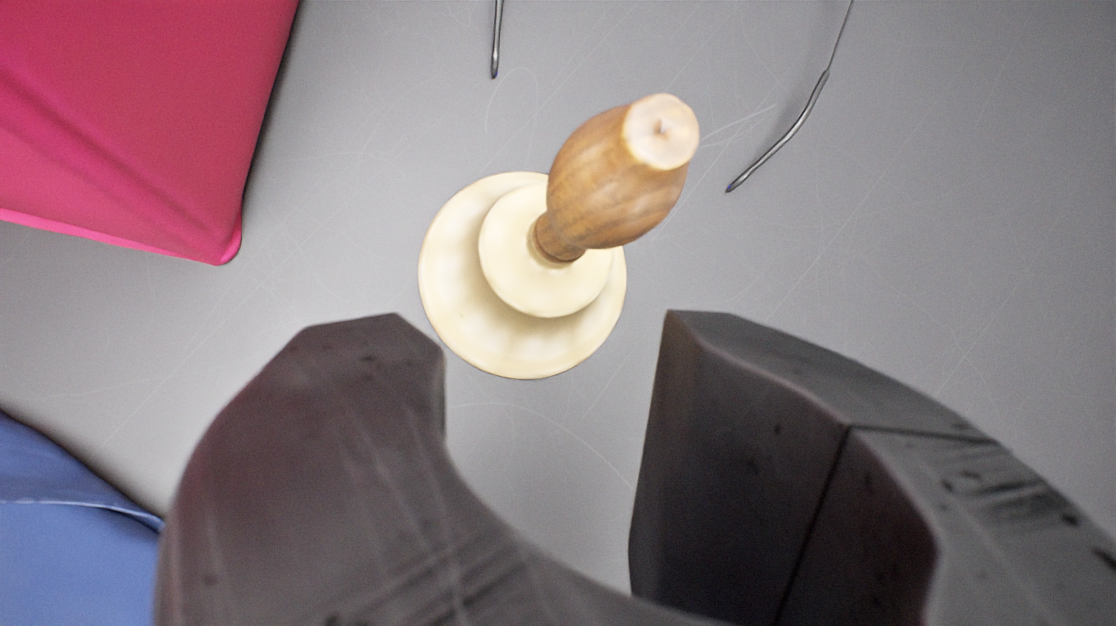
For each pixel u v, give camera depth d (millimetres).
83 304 231
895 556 61
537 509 253
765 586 88
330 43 259
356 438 63
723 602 98
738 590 94
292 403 71
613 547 256
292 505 53
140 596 203
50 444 214
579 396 261
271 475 57
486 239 207
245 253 244
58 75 114
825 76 268
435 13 269
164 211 181
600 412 262
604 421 262
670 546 110
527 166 269
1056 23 333
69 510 204
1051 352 307
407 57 265
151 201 171
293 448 61
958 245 304
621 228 127
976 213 308
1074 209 320
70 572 200
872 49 308
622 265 263
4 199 183
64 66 115
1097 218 322
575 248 172
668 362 117
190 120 172
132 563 204
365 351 88
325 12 260
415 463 59
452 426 250
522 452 254
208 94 180
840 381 83
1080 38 335
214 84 182
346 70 259
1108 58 337
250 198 246
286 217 248
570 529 254
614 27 284
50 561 200
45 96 114
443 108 265
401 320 103
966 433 71
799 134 295
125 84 136
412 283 254
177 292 237
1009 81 322
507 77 272
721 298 278
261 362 240
